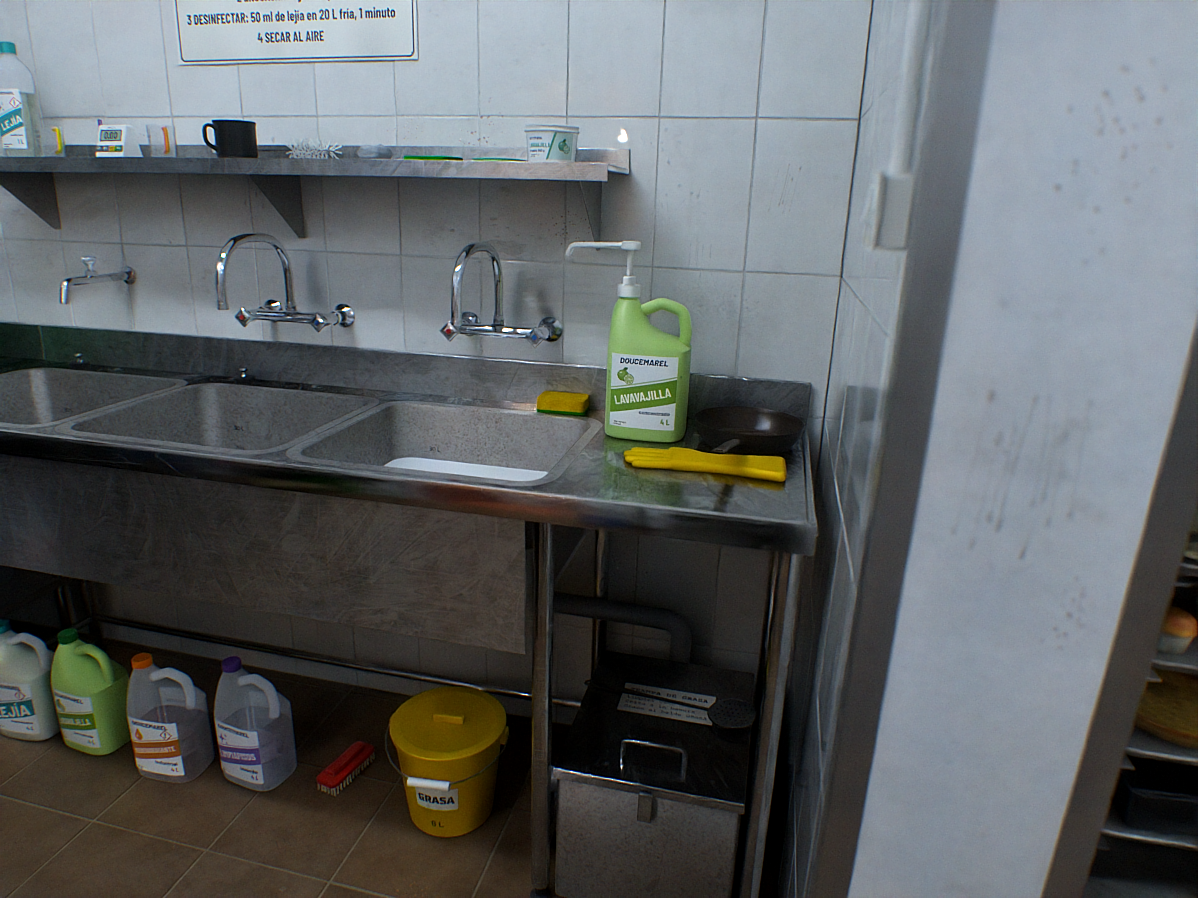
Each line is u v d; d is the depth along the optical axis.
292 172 1.602
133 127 1.894
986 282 0.741
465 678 2.141
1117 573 0.790
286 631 2.244
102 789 1.812
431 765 1.630
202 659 2.341
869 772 0.921
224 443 1.951
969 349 0.762
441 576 1.350
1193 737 1.135
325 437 1.532
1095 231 0.707
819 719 1.173
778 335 1.678
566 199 1.703
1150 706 1.240
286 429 1.897
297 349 1.940
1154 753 1.107
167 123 1.870
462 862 1.653
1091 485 0.771
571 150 1.541
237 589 1.468
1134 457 0.754
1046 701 0.846
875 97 1.258
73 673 1.886
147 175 1.923
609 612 1.847
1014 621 0.829
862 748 0.914
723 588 1.880
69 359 2.119
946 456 0.797
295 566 1.420
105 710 1.895
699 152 1.608
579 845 1.502
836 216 1.582
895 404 0.792
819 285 1.629
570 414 1.745
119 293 2.044
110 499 1.479
